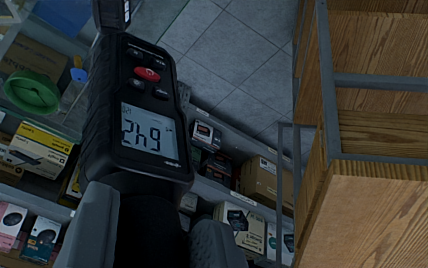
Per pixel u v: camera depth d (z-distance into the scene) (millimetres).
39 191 1777
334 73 869
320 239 902
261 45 1726
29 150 1428
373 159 733
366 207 774
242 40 1716
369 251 923
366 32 1064
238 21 1644
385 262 961
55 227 1372
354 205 773
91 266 117
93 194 142
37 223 1340
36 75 624
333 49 1118
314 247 938
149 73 217
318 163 831
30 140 1447
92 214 133
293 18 1605
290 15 1596
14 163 1501
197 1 1591
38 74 627
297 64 1457
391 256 932
